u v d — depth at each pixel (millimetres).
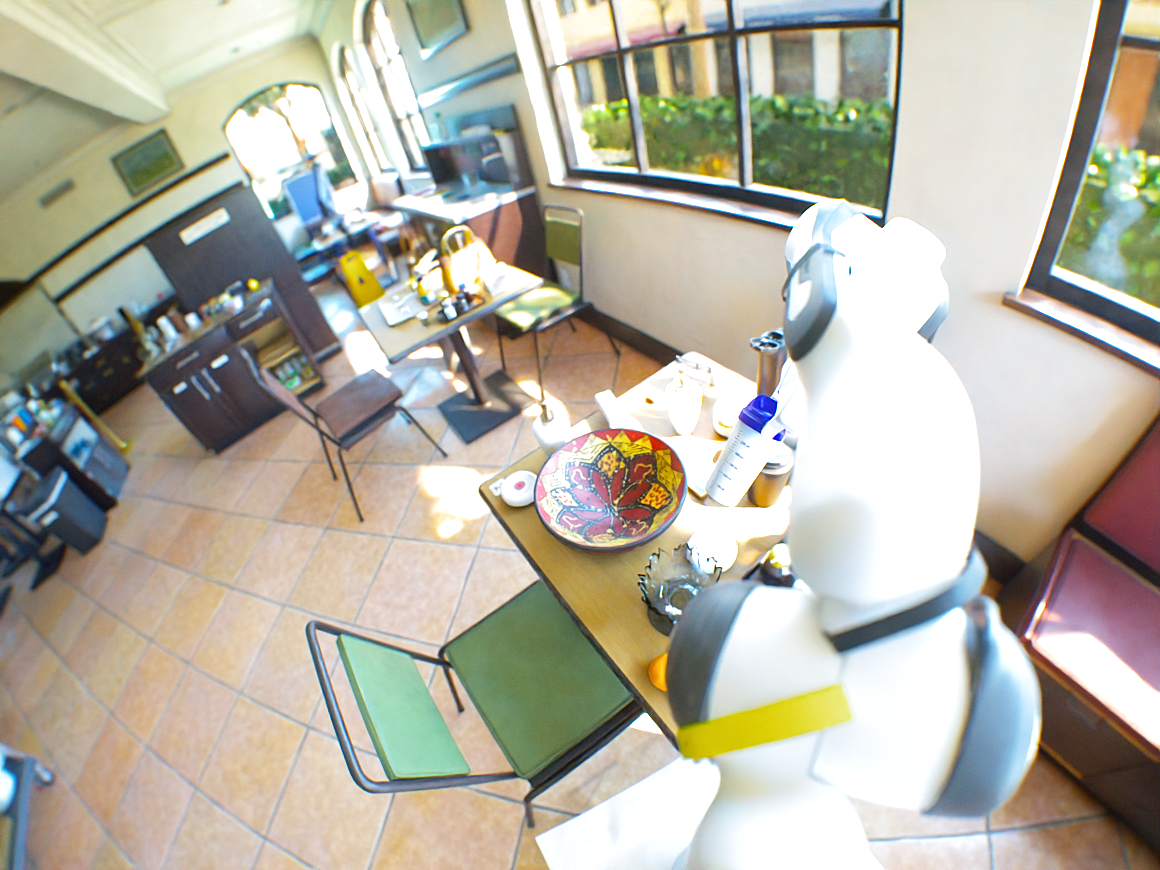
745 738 189
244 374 2736
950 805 126
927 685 148
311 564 1954
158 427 3696
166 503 2666
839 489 182
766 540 792
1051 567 787
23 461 2236
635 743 1157
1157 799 394
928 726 141
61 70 1565
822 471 198
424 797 1145
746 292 1615
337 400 2050
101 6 1459
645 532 779
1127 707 476
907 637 165
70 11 1308
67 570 2415
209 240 2540
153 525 2517
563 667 947
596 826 593
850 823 155
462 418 2435
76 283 4190
